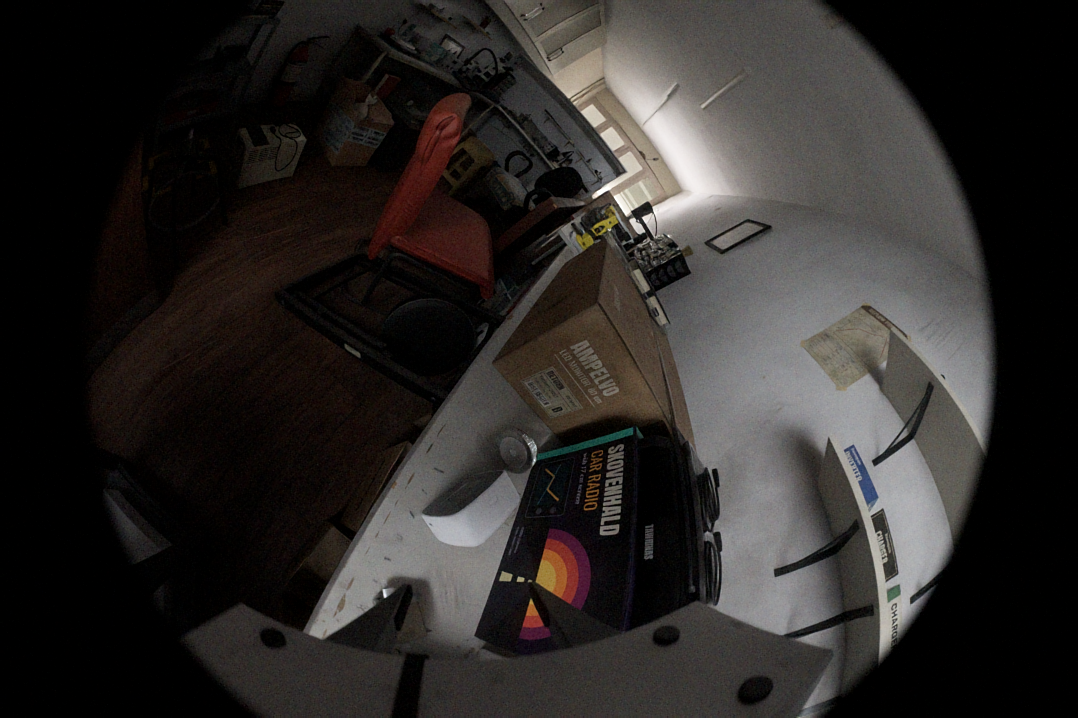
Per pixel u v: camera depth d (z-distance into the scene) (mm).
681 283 1776
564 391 475
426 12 744
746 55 605
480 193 2506
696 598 218
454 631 207
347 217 1092
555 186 2169
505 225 2641
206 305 436
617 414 475
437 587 231
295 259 803
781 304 929
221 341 480
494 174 1926
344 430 791
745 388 812
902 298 350
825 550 262
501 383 489
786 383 683
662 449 327
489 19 1114
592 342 409
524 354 455
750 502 522
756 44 443
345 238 1054
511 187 1924
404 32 808
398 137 1212
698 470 345
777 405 662
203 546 172
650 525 246
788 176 1248
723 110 1427
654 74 1911
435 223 938
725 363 972
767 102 842
